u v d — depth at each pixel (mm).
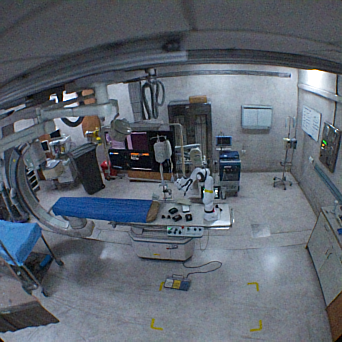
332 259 1955
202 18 495
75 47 674
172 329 2092
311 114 3669
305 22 382
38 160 2857
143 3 330
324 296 1885
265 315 2040
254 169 5359
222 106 4775
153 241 2950
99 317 2252
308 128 3895
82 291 2647
